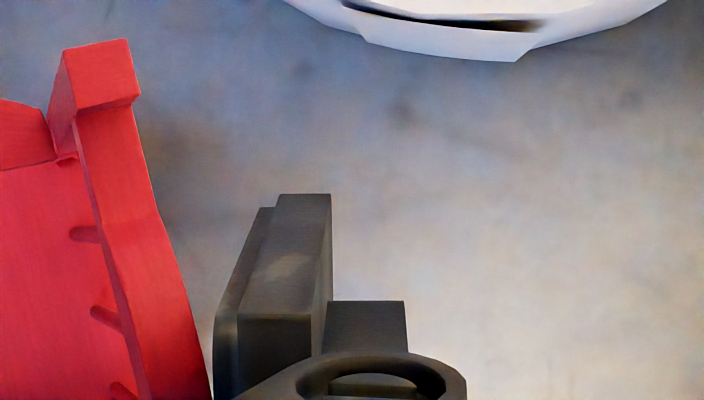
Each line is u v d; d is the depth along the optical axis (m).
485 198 0.171
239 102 0.175
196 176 0.176
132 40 0.176
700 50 0.166
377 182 0.173
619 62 0.168
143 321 0.086
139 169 0.093
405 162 0.172
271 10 0.173
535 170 0.170
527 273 0.171
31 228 0.139
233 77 0.175
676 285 0.168
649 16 0.167
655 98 0.167
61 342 0.140
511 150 0.170
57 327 0.140
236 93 0.175
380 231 0.173
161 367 0.086
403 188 0.172
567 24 0.133
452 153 0.171
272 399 0.068
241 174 0.175
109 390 0.141
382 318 0.098
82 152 0.092
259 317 0.076
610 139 0.168
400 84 0.172
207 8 0.175
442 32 0.130
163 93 0.176
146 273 0.088
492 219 0.171
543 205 0.170
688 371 0.169
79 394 0.140
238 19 0.174
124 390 0.132
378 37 0.155
